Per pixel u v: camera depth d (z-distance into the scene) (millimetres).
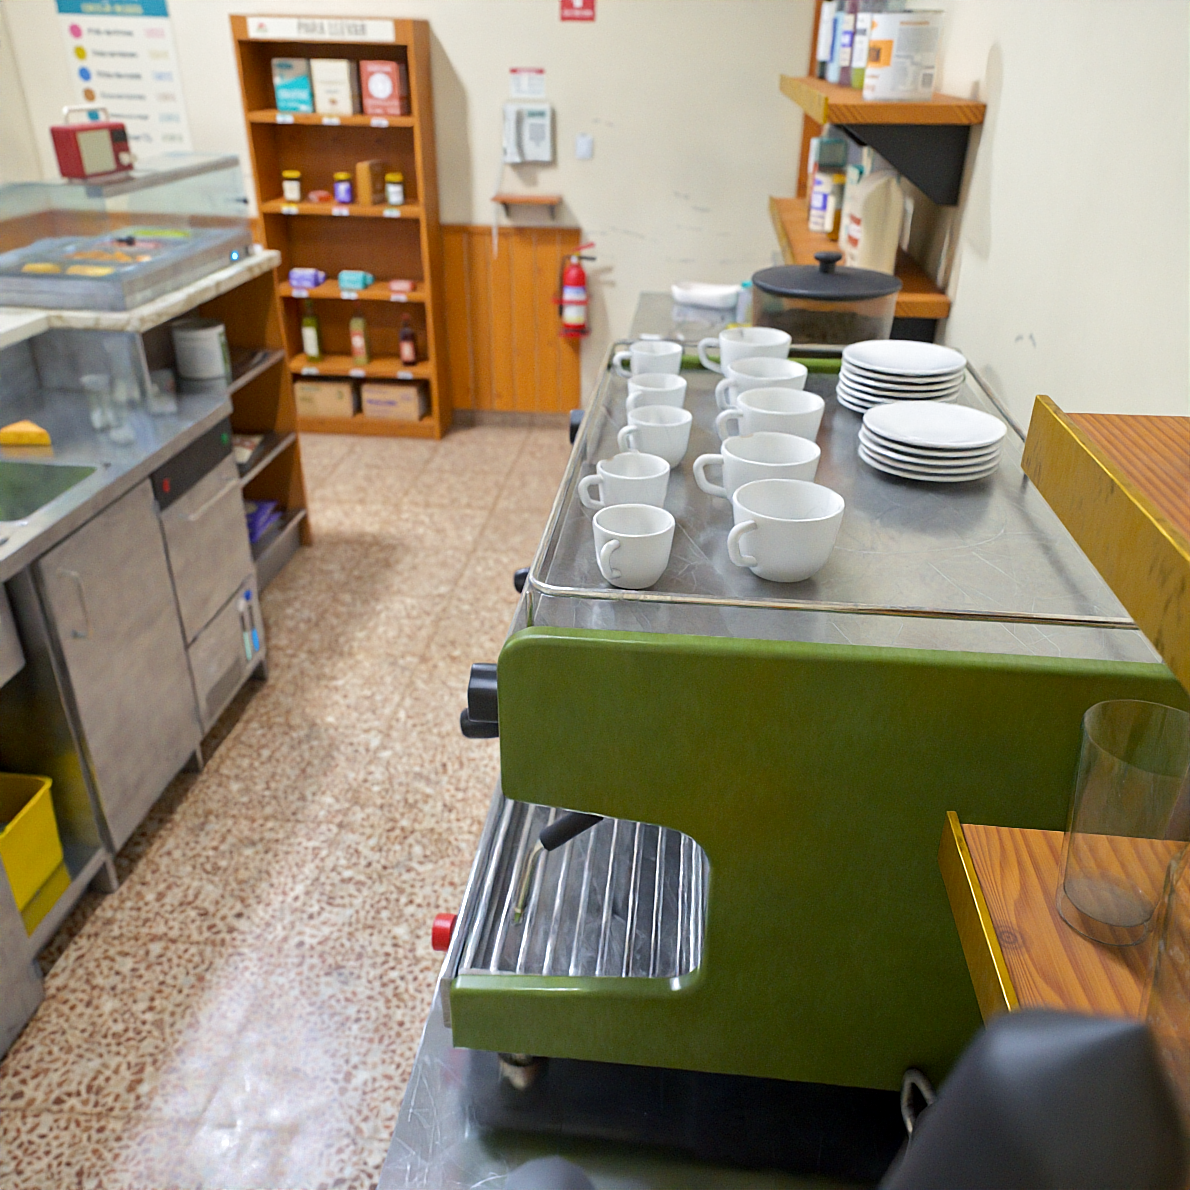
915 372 1087
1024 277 1310
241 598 2905
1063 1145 162
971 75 1648
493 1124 897
